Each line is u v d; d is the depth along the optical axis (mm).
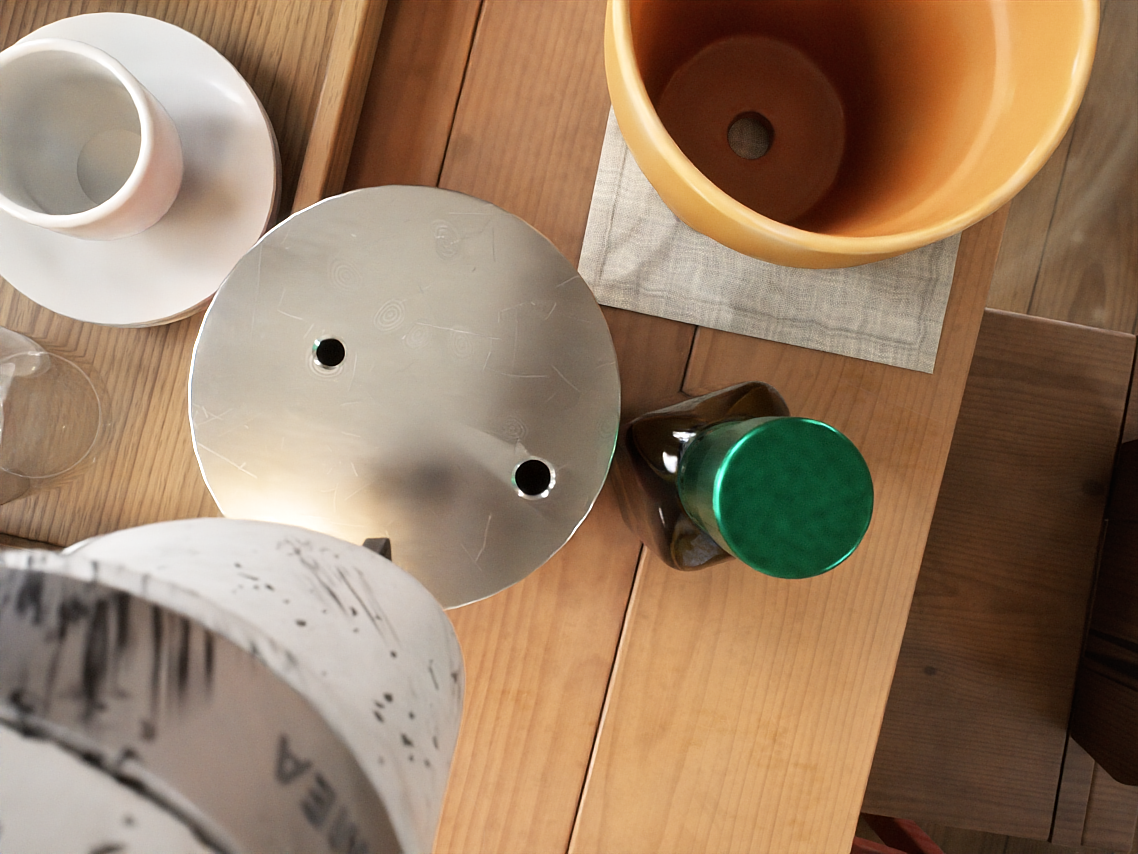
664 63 361
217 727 72
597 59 388
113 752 64
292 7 372
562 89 387
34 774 59
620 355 390
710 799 396
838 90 379
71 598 77
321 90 351
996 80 299
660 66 358
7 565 82
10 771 58
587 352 268
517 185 387
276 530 129
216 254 351
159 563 114
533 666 391
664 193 285
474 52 385
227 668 79
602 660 392
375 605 119
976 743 707
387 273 264
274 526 131
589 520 391
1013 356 703
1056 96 271
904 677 703
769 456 212
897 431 398
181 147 330
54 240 351
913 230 265
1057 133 264
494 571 267
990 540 705
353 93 361
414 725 106
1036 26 285
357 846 78
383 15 379
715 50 378
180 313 348
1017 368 704
